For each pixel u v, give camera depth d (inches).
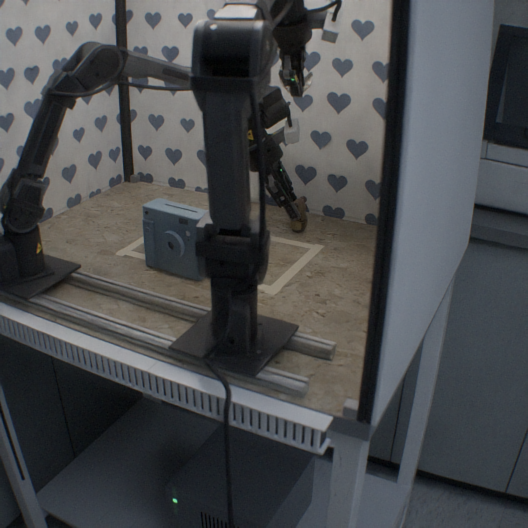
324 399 31.93
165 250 43.28
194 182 58.95
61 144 52.55
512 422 60.41
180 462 63.04
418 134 24.82
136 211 54.73
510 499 68.15
